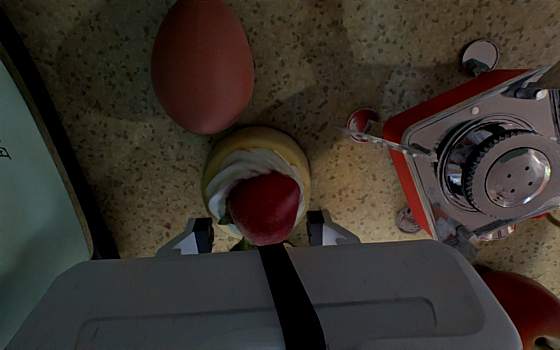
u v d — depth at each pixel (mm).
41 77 210
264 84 224
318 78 224
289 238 264
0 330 152
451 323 121
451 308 127
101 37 210
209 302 138
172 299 140
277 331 110
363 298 136
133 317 134
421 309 132
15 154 172
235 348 105
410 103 232
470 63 222
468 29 217
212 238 215
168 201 250
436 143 186
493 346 106
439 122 182
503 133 169
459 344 106
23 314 162
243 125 232
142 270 157
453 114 181
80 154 235
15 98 181
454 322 121
